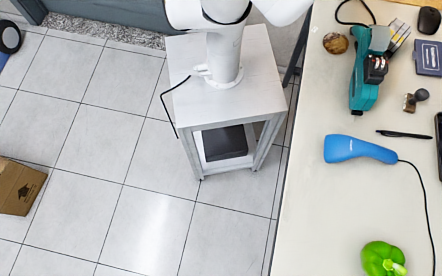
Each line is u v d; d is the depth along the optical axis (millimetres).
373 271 602
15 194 1448
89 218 1578
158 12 1763
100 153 1693
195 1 553
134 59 1892
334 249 684
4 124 1749
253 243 1540
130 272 1494
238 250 1529
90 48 1918
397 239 691
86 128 1742
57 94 1812
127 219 1577
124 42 1932
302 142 767
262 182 1642
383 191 727
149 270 1498
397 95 811
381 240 690
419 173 737
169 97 1807
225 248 1532
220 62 822
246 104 918
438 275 667
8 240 1542
